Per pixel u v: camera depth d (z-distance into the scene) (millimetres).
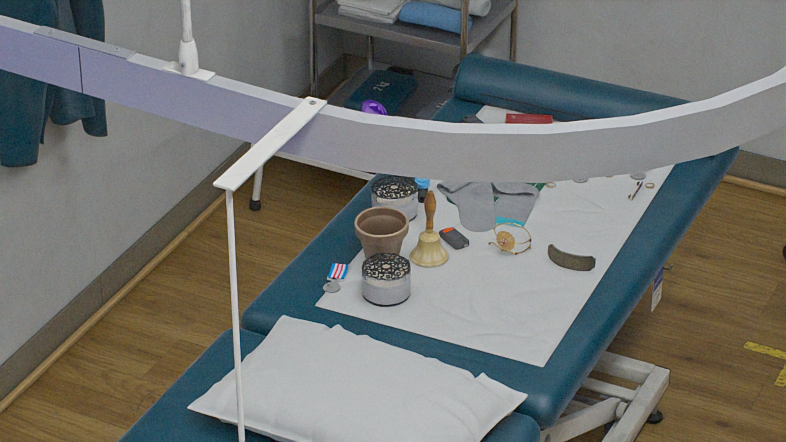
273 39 5875
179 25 5352
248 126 1631
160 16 5249
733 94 1622
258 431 3704
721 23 5682
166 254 5539
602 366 4963
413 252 4243
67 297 5163
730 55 5719
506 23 6012
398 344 3996
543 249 4279
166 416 3793
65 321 5163
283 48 5948
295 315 4077
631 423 4732
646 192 4478
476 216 4379
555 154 1577
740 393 5043
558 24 5931
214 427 3764
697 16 5706
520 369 3929
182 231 5623
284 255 5558
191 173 5617
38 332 5061
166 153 5459
